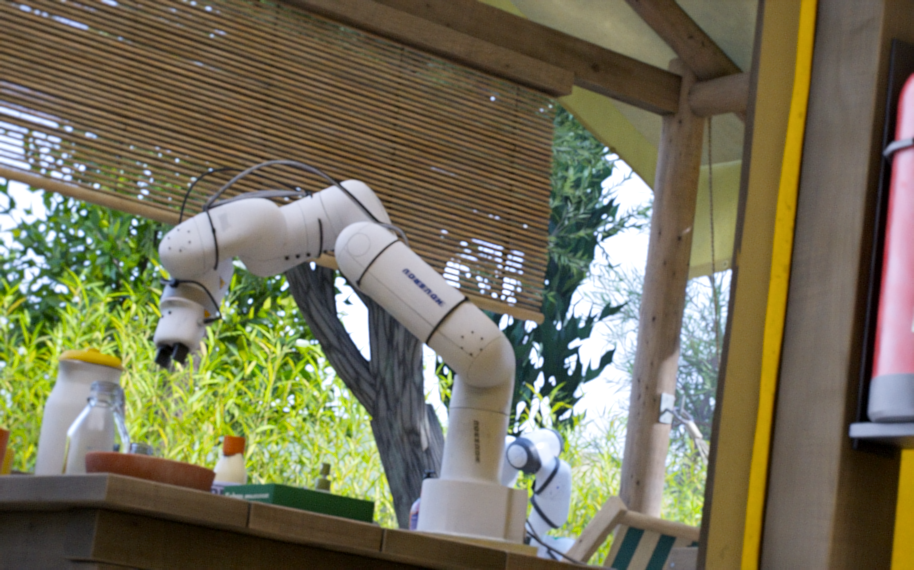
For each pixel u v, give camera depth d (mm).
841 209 1766
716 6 5638
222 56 4989
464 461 3027
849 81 1789
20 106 4662
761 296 1800
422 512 3029
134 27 4857
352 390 10015
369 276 3001
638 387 5664
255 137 5009
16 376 18933
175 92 4897
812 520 1720
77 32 4760
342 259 3021
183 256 3097
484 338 2965
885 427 1689
